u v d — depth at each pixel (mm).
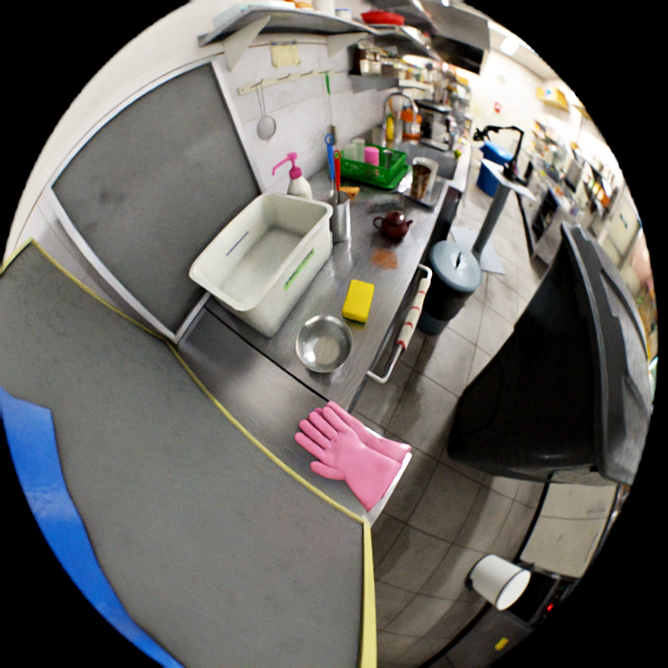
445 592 635
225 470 250
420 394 1223
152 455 158
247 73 303
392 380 1278
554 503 529
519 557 543
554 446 222
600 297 137
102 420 120
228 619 53
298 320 536
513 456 391
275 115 505
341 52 435
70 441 61
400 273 564
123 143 172
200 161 384
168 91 173
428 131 1093
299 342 467
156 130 227
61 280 149
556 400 260
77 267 216
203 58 162
